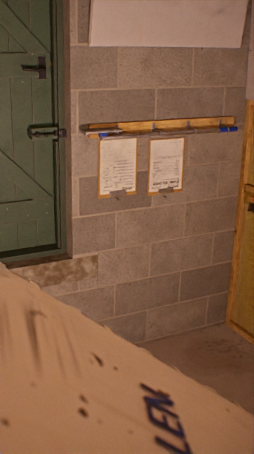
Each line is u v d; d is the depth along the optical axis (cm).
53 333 5.3
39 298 5.9
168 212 303.6
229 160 309.5
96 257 293.6
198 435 5.1
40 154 279.0
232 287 339.1
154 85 273.5
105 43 250.9
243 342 329.4
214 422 5.7
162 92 276.7
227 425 5.9
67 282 291.3
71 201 277.1
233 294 341.4
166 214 303.5
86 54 253.2
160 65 271.1
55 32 254.3
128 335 321.5
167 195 299.4
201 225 316.6
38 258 288.1
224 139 303.0
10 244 288.9
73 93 257.1
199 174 303.9
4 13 245.7
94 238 289.1
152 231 303.3
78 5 243.5
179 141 289.6
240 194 318.3
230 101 296.1
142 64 266.8
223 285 340.6
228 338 334.2
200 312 340.1
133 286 310.7
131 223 295.7
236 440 5.6
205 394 6.4
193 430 5.2
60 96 264.2
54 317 5.7
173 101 281.2
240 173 315.3
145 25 254.5
